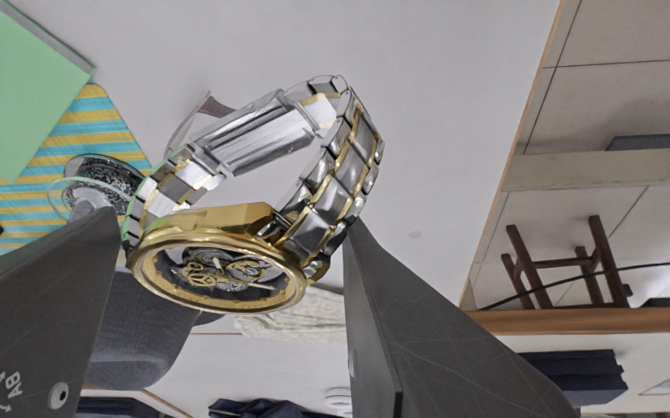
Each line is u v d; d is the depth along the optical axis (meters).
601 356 0.611
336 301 0.478
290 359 0.708
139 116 0.290
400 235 0.395
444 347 0.055
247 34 0.238
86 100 0.279
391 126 0.288
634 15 0.910
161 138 0.306
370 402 0.067
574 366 0.610
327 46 0.242
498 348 0.055
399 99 0.270
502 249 1.693
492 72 0.251
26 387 0.079
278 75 0.259
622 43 0.965
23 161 0.315
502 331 0.581
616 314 0.577
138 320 0.395
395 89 0.264
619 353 0.630
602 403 0.643
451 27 0.230
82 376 0.097
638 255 1.692
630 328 0.561
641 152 0.906
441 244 0.404
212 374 0.805
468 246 0.405
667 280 1.850
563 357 0.621
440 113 0.278
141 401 1.036
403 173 0.326
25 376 0.079
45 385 0.084
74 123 0.296
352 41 0.239
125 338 0.383
